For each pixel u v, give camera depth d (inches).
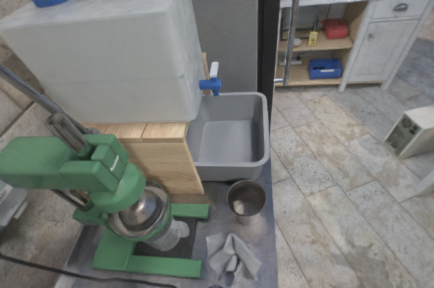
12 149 12.99
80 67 16.30
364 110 78.82
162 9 12.92
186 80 17.08
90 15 13.69
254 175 25.92
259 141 30.32
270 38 28.06
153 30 13.73
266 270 21.18
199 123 32.22
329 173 64.43
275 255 21.93
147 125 20.37
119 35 14.16
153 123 20.45
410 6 62.53
